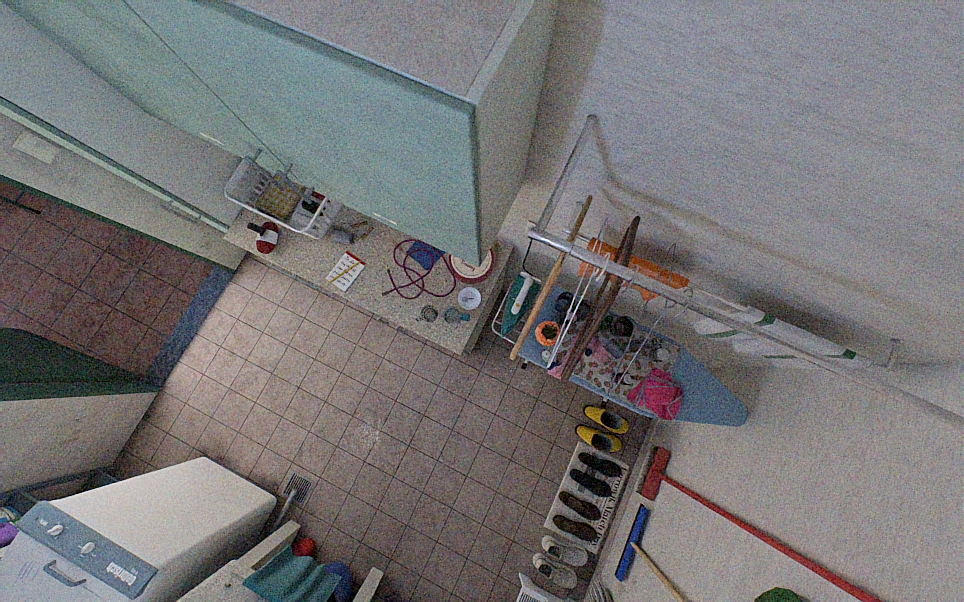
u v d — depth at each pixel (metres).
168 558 1.445
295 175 1.000
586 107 0.711
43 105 0.926
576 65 0.636
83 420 1.962
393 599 2.094
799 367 1.120
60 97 0.948
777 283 0.961
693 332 1.572
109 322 2.433
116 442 2.215
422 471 2.227
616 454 2.232
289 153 0.844
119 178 1.627
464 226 0.761
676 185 0.796
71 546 1.355
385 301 1.538
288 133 0.727
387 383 2.332
